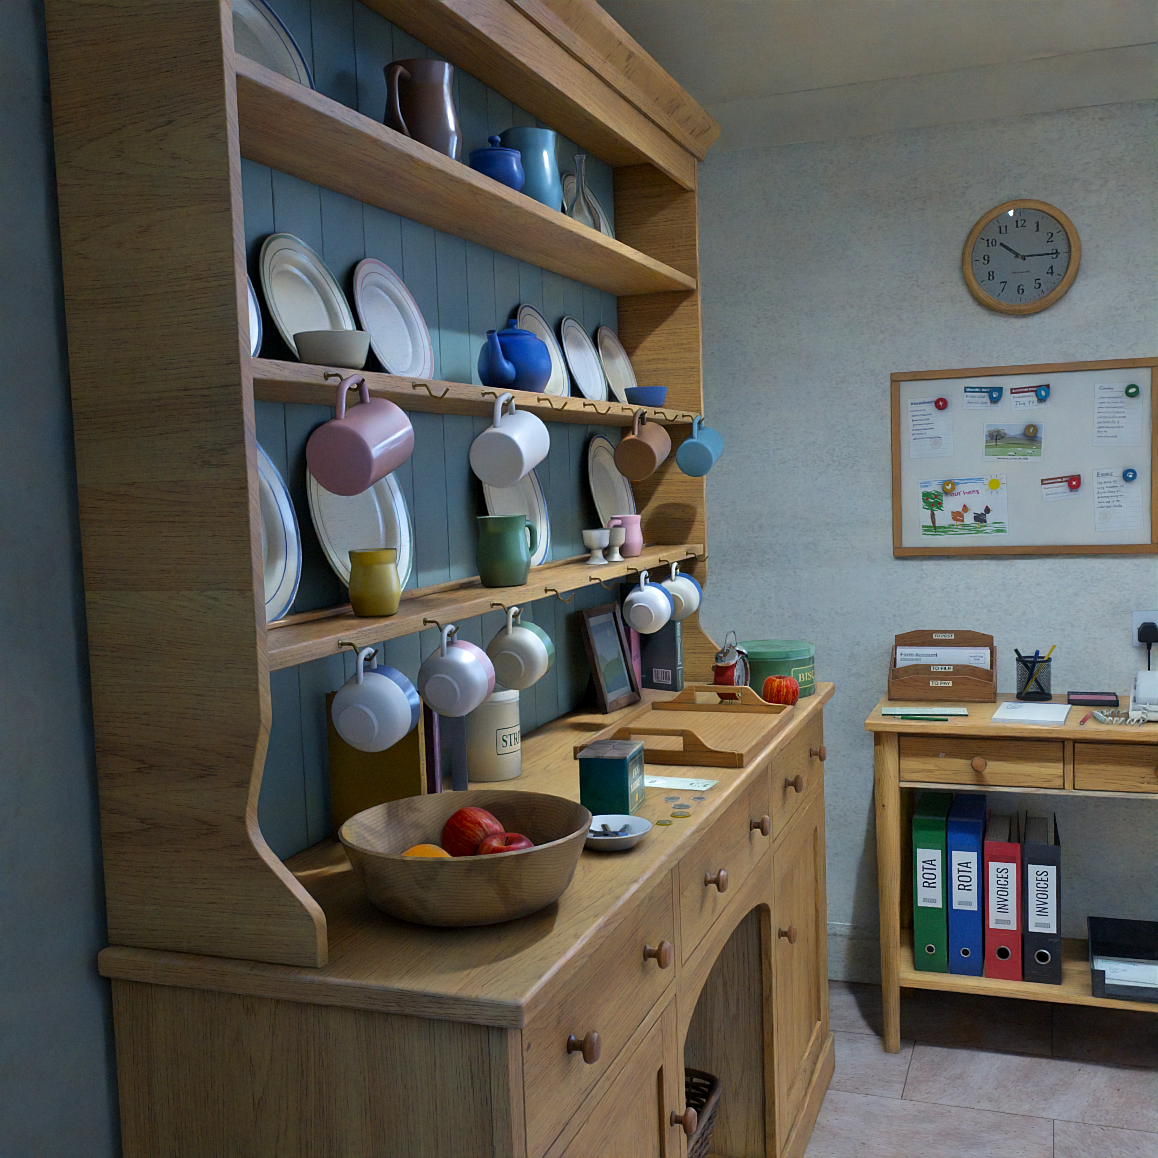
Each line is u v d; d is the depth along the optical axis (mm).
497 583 1907
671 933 1695
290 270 1629
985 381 3125
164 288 1244
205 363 1236
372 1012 1237
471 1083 1206
